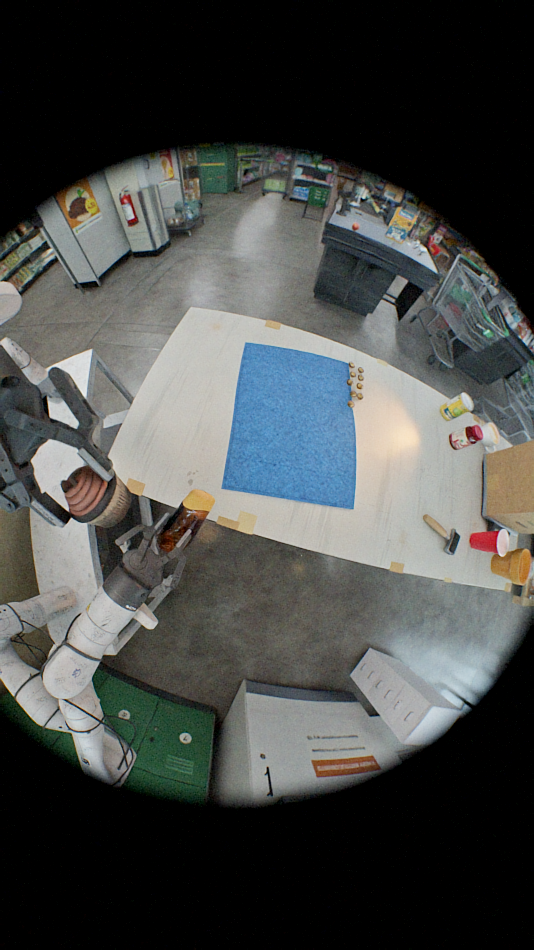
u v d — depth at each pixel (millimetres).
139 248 1910
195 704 1029
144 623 278
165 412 563
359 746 529
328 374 585
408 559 475
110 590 255
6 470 115
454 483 519
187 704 1010
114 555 990
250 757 495
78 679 181
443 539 483
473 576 450
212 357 602
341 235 942
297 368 588
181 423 556
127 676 1081
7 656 240
